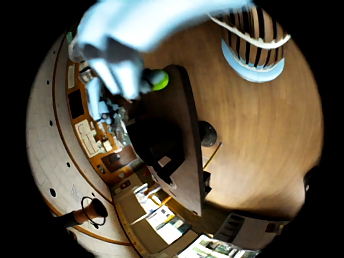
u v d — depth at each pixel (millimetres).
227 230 749
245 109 589
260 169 586
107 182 2840
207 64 651
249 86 478
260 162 580
